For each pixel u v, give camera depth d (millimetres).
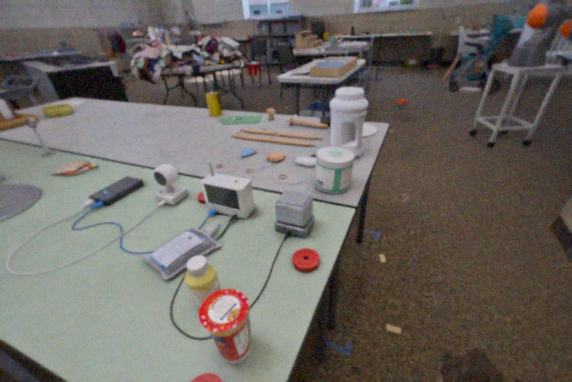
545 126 3150
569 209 1600
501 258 1539
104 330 493
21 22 6263
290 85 2651
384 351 1146
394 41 7168
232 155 1110
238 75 7227
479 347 1142
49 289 578
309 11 7589
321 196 825
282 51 4341
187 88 6091
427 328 1220
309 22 7732
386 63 6954
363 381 1056
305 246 648
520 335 1177
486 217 1846
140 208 818
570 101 3868
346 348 1164
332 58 2793
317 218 736
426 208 1965
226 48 3617
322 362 1122
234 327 376
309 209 656
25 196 889
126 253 658
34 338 488
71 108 1777
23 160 1166
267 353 443
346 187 830
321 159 787
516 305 1294
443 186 2199
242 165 1029
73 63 2778
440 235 1721
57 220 787
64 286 583
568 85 4594
